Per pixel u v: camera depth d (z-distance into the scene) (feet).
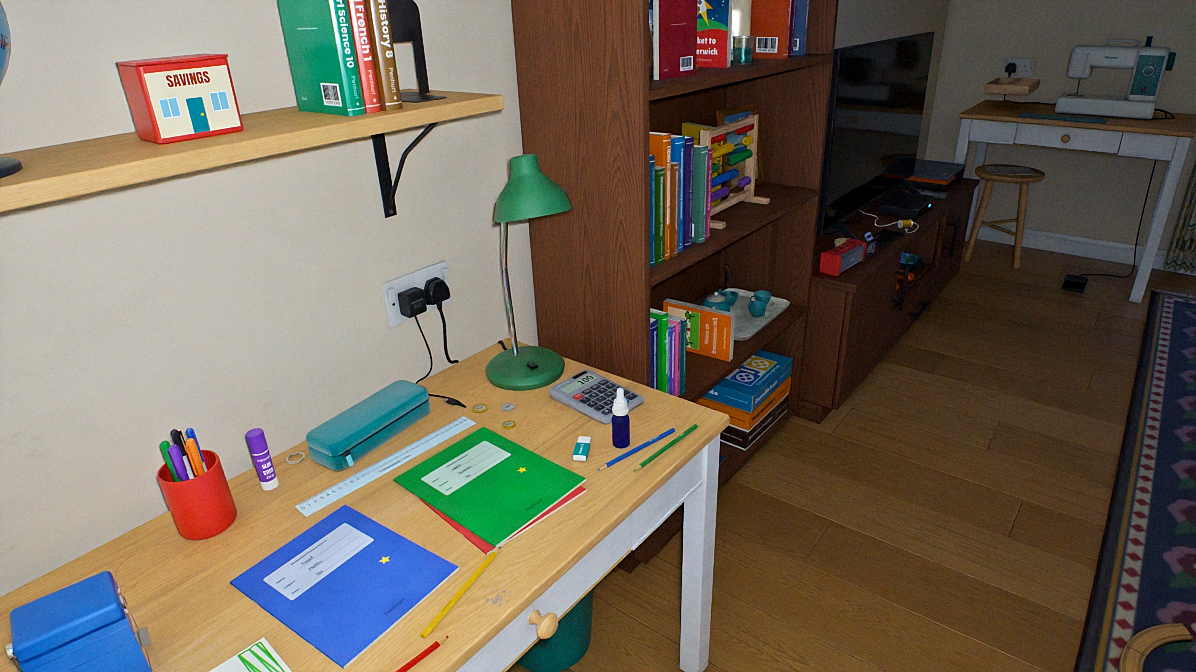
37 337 2.830
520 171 3.644
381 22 2.976
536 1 4.142
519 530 3.122
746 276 7.094
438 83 4.080
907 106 8.589
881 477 6.611
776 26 5.397
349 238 3.876
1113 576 5.347
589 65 4.075
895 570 5.548
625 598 5.397
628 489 3.383
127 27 2.807
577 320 4.925
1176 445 6.815
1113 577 5.338
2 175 2.169
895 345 9.017
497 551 3.008
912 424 7.388
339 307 3.936
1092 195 11.337
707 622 4.596
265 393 3.708
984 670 4.691
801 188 6.344
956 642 4.906
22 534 2.955
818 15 5.738
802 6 5.590
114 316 3.042
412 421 3.937
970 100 11.954
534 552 3.019
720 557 5.754
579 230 4.601
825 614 5.184
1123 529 5.802
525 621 2.934
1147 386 7.838
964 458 6.824
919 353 8.800
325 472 3.580
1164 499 6.113
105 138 2.785
